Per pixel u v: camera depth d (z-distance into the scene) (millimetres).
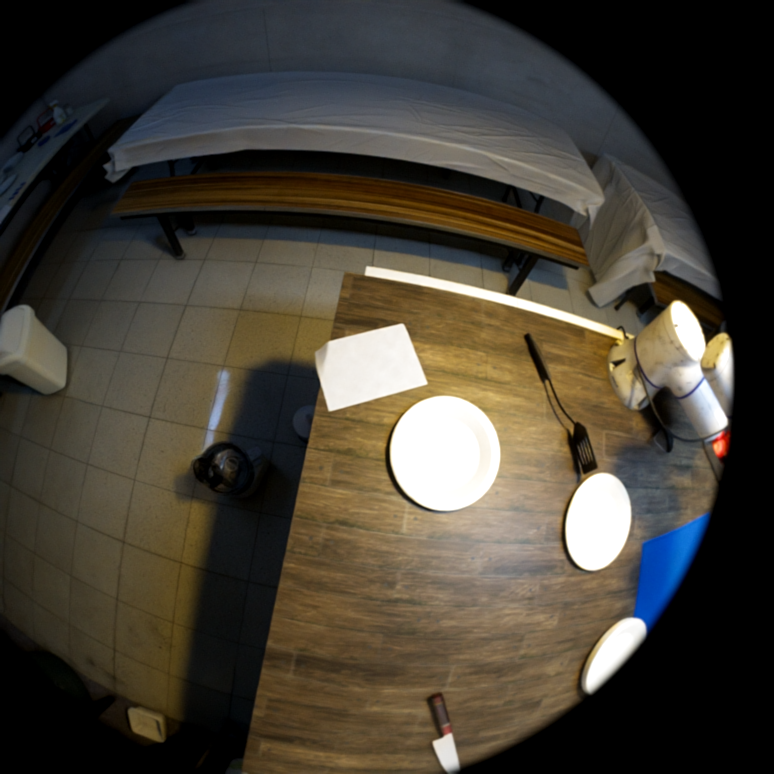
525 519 657
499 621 579
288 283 1864
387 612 605
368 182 1546
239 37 1507
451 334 810
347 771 441
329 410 753
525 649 544
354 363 788
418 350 797
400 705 519
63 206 1677
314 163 2247
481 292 855
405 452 709
